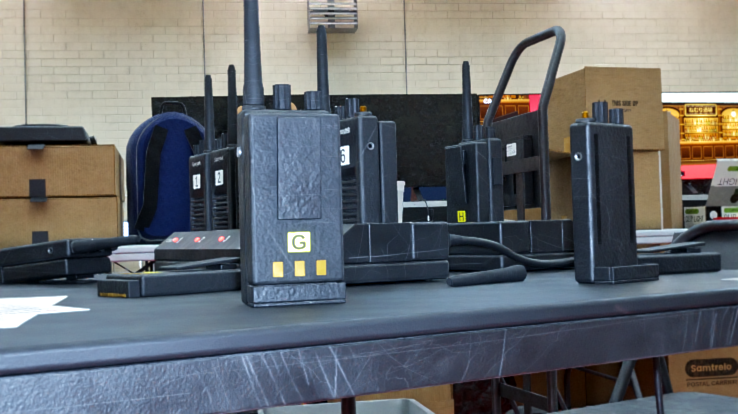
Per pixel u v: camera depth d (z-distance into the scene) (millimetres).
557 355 571
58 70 12164
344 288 617
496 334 548
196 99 5694
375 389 504
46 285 998
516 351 555
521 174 2533
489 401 3533
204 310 587
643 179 3409
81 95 12192
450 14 12871
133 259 2930
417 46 12796
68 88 12173
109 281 759
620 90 3387
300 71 12576
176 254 1117
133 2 12316
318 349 488
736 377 3732
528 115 3255
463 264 1015
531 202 3224
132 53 12294
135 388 438
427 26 12824
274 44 12541
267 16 12541
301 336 481
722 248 1781
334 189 617
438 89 12816
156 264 1181
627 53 13188
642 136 3403
